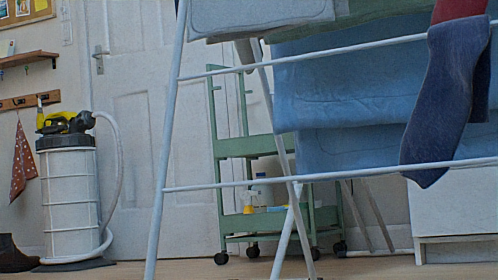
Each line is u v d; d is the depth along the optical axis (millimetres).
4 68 4514
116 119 4129
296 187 2568
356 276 2496
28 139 4419
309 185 3172
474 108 1187
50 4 4338
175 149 3938
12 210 4470
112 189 4121
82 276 3377
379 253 3110
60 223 3801
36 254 4355
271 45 1649
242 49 2729
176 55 1449
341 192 3485
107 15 4173
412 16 1505
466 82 1137
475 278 2198
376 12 1471
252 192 3368
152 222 1347
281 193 3631
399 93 1515
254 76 3712
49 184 3830
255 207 3446
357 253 3155
